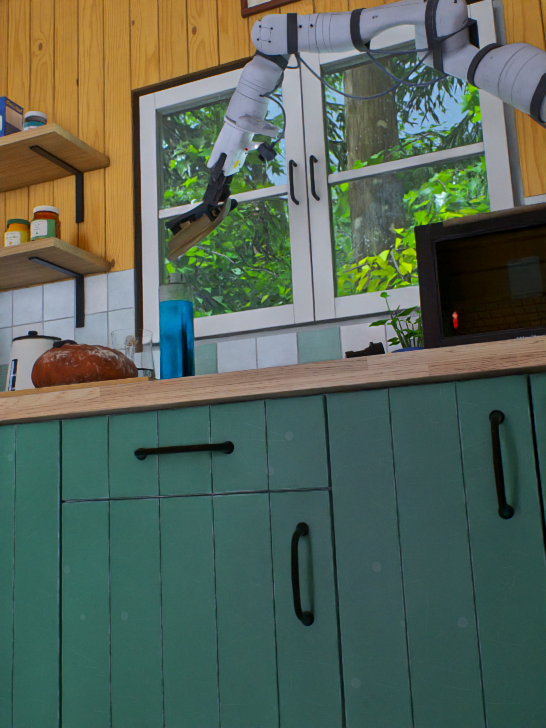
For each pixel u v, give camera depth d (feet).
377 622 3.506
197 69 6.691
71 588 4.175
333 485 3.682
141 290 6.730
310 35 4.540
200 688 3.797
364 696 3.481
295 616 3.661
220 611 3.815
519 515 3.335
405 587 3.480
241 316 6.196
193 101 6.741
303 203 6.126
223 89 6.584
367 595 3.542
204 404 4.078
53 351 4.700
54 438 4.366
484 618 3.330
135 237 6.743
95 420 4.274
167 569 3.964
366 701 3.474
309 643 3.616
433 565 3.446
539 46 5.538
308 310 5.973
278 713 3.628
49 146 6.458
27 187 7.261
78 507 4.234
